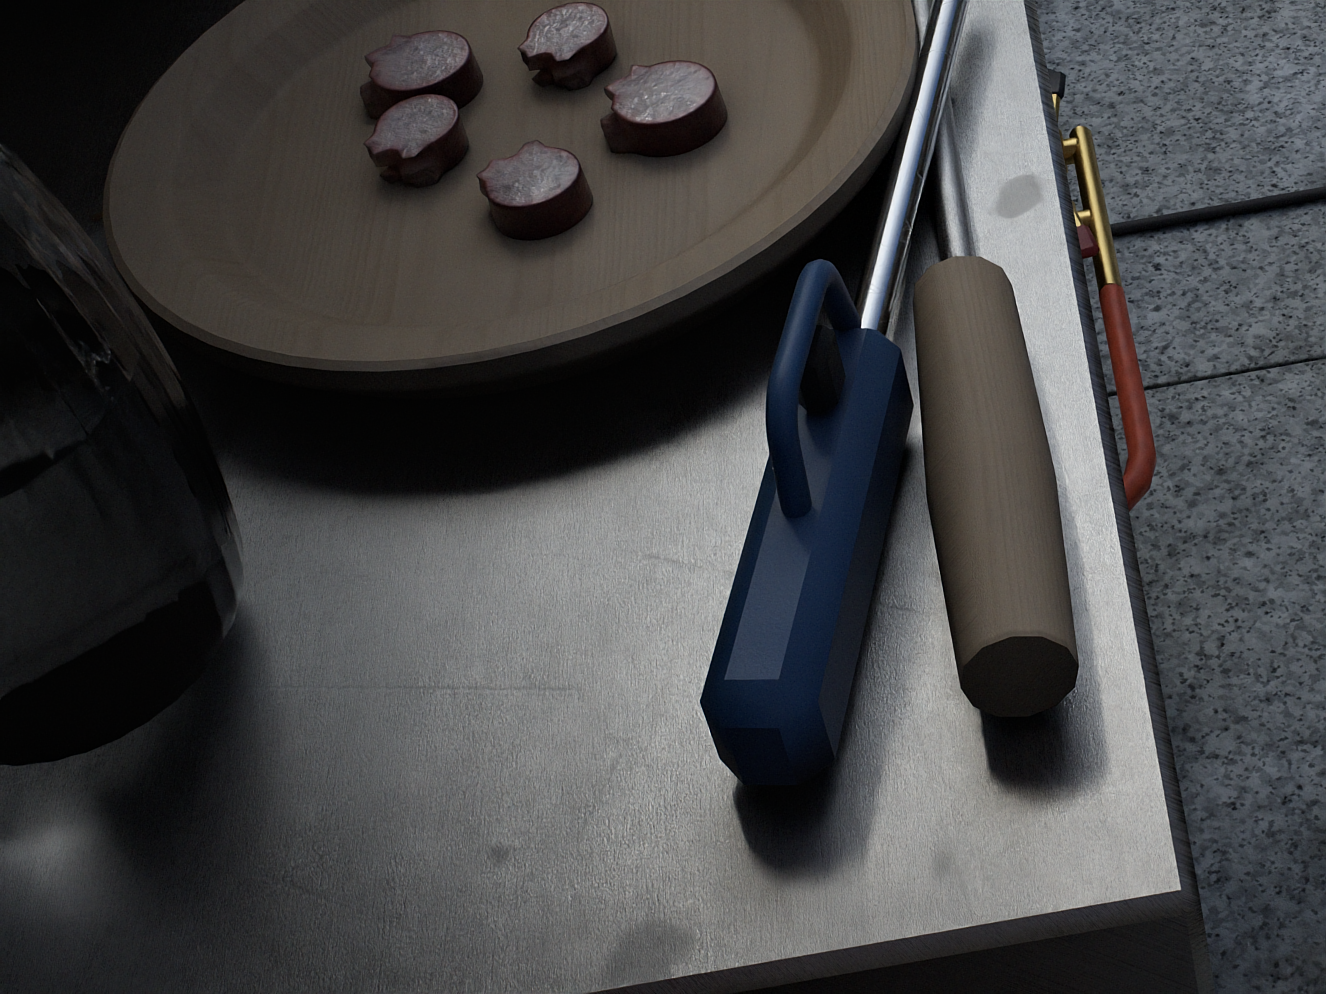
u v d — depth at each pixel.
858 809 0.450
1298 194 1.927
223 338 0.544
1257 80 2.065
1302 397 1.768
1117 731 0.455
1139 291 1.880
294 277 0.577
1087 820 0.441
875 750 0.460
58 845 0.470
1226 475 1.719
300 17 0.650
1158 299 1.870
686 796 0.457
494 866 0.451
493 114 0.618
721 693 0.441
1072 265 0.559
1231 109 2.039
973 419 0.487
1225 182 1.967
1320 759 1.521
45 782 0.482
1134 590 0.483
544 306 0.555
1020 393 0.497
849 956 0.427
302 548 0.523
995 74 0.620
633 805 0.458
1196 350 1.821
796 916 0.434
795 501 0.467
